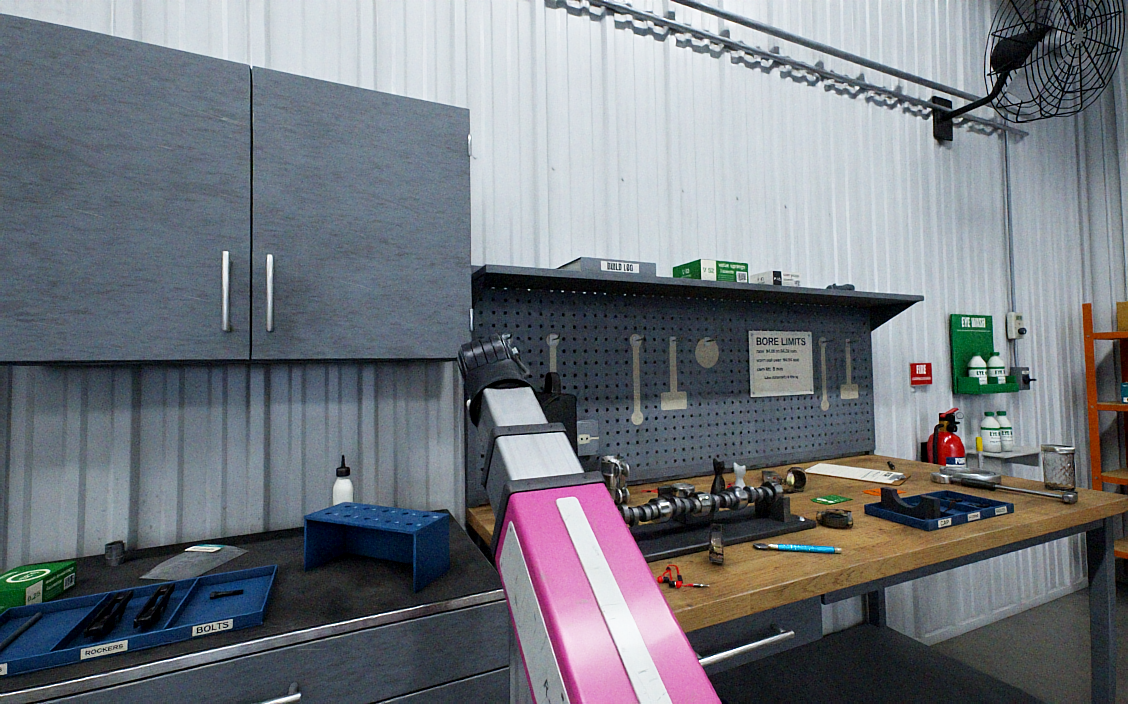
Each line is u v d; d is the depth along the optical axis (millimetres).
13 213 833
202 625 738
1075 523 1286
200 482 1185
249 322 959
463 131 1143
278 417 1255
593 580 388
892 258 2259
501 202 1515
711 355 1749
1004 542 1157
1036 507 1320
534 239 1551
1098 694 1429
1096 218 2928
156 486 1153
